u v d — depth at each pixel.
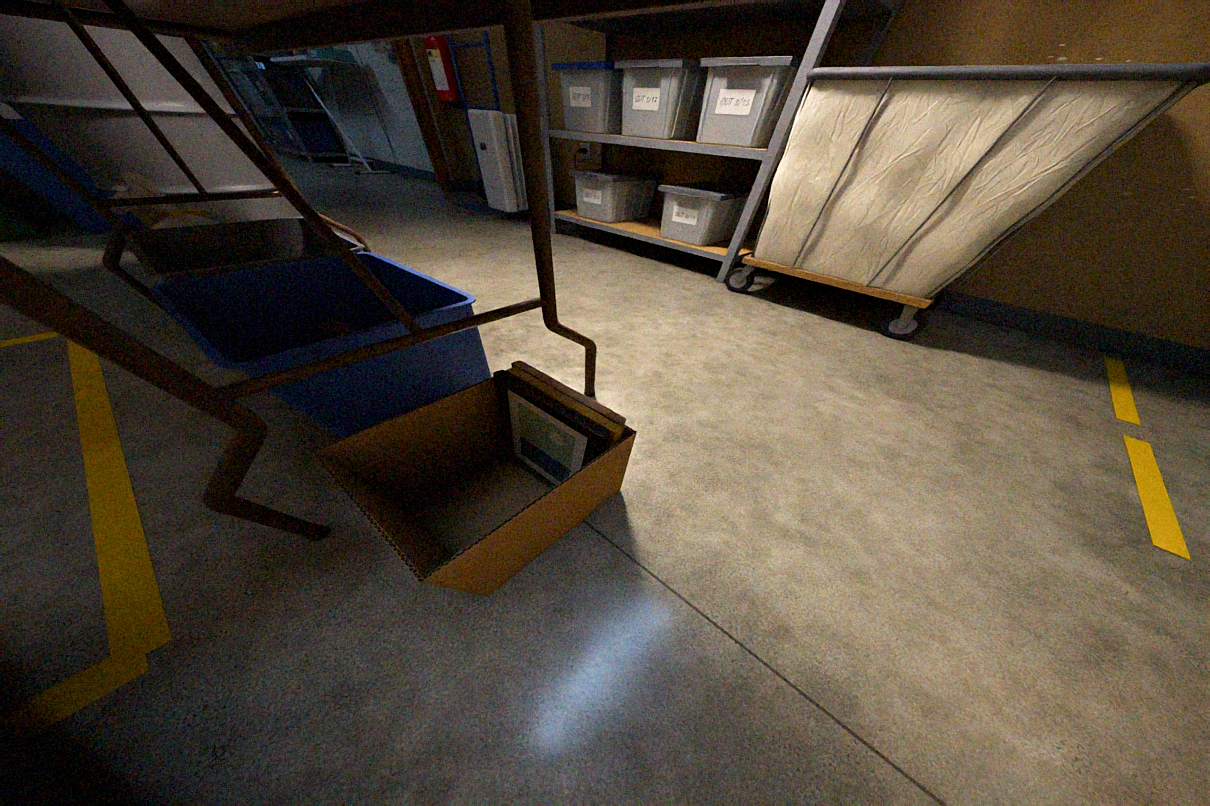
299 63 2.778
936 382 0.976
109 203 0.809
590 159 1.961
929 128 0.785
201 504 0.564
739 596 0.499
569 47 1.638
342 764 0.351
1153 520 0.643
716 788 0.353
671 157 1.672
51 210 1.688
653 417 0.793
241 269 0.705
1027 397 0.942
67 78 0.969
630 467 0.674
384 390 0.630
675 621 0.469
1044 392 0.967
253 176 1.329
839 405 0.867
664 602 0.487
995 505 0.652
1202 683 0.447
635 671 0.424
